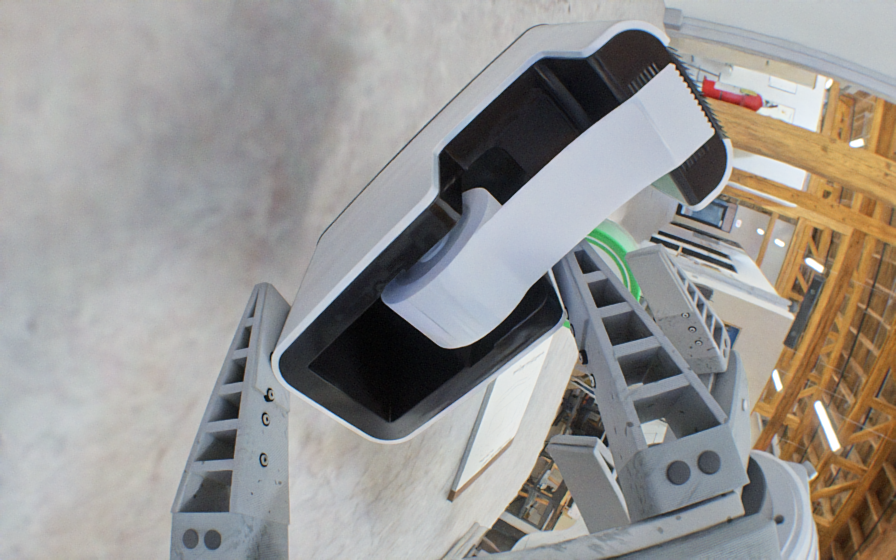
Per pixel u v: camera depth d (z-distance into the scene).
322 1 0.162
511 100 0.105
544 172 0.087
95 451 0.143
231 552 0.072
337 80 0.188
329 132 0.197
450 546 0.747
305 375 0.107
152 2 0.108
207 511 0.088
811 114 6.517
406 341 0.141
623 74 0.074
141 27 0.109
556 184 0.089
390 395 0.125
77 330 0.127
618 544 0.066
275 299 0.118
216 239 0.168
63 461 0.131
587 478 0.112
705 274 0.838
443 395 0.111
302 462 0.271
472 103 0.113
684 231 13.245
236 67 0.145
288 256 0.205
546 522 3.689
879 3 0.342
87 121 0.107
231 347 0.105
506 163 0.128
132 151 0.125
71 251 0.117
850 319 7.517
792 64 0.655
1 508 0.107
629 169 0.086
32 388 0.115
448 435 0.486
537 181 0.088
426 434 0.430
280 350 0.103
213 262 0.170
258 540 0.080
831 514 5.724
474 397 0.511
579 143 0.084
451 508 0.632
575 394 7.606
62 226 0.112
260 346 0.104
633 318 0.088
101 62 0.103
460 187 0.104
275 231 0.193
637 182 0.088
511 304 0.098
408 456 0.414
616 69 0.074
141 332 0.151
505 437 0.698
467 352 0.111
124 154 0.123
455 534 0.736
